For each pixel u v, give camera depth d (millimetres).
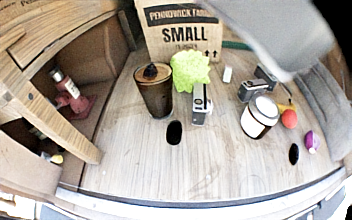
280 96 313
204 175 275
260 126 233
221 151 291
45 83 515
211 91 397
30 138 453
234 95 367
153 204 287
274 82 293
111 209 282
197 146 315
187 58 325
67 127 240
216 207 240
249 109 250
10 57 100
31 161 276
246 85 299
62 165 400
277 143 248
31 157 277
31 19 106
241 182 239
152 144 349
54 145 462
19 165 236
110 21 458
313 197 121
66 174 377
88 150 307
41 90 497
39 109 173
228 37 484
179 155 315
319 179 132
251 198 226
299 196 150
